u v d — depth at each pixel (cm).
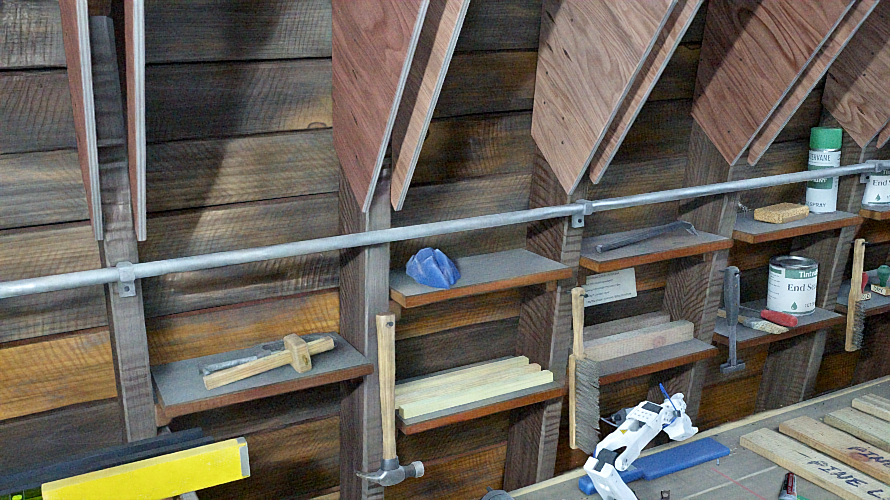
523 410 182.5
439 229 141.0
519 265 158.5
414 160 129.6
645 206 184.1
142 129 104.7
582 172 149.9
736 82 166.5
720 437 196.2
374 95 124.0
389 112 119.9
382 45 118.8
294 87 137.9
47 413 139.8
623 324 187.2
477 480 192.4
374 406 153.0
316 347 140.7
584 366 160.1
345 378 140.4
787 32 153.9
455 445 185.2
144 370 129.9
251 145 138.3
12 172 123.3
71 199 128.5
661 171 182.4
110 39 110.3
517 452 187.7
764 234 177.8
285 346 141.1
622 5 132.9
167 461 115.7
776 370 222.0
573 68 146.9
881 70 181.9
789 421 198.3
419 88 123.0
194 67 129.5
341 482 172.3
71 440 143.2
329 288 157.1
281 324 153.6
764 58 159.5
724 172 174.4
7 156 122.5
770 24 157.1
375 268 142.0
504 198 165.8
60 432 141.8
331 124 143.3
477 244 167.0
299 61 136.8
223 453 119.0
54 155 125.0
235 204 142.3
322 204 148.1
